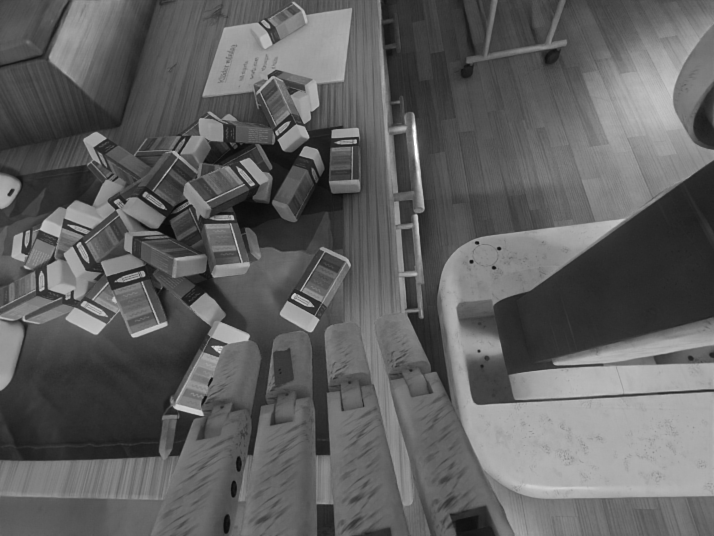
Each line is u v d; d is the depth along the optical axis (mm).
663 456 552
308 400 99
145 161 265
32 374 251
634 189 1122
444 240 1174
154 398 227
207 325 240
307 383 107
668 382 493
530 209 1161
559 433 589
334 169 255
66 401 237
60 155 344
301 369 110
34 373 251
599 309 339
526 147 1257
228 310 242
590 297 351
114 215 233
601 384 456
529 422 603
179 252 215
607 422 583
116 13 356
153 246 213
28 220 315
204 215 221
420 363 107
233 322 237
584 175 1173
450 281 727
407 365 107
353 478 75
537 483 568
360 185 260
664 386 488
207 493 76
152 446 215
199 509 73
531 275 519
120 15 361
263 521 70
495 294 566
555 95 1322
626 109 1242
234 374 111
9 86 296
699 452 546
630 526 809
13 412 242
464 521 74
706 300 233
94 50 323
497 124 1319
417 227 610
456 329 687
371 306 225
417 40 1580
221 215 234
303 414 93
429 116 1395
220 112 325
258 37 335
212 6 399
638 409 582
